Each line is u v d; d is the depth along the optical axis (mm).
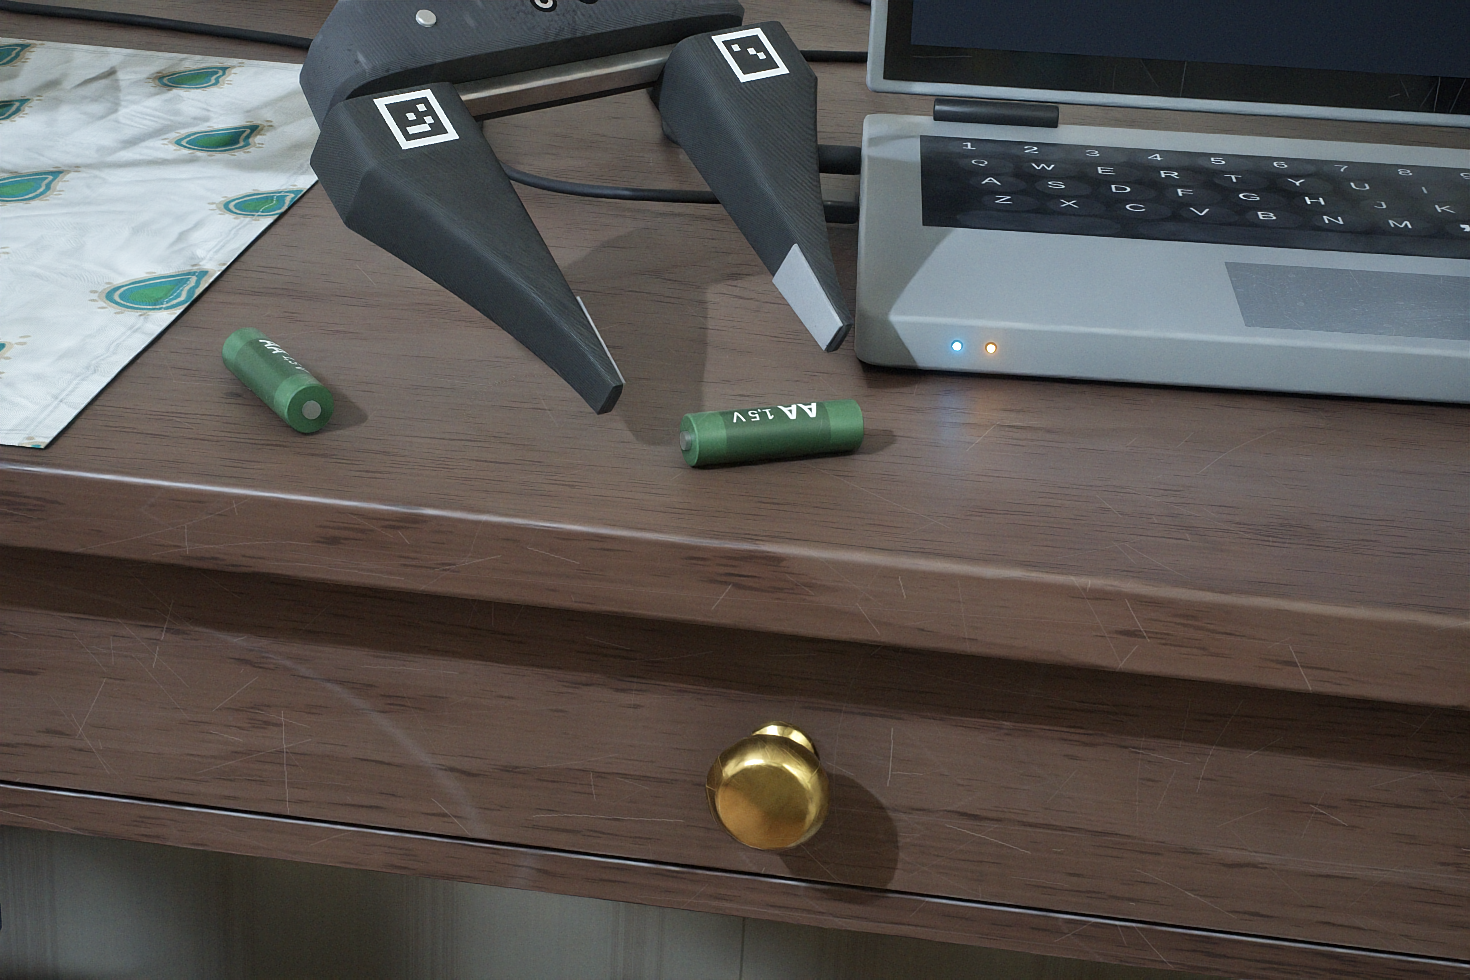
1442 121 1041
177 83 1108
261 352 809
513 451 790
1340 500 786
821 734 802
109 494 765
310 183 1000
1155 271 900
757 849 788
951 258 901
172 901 1661
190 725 833
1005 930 819
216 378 829
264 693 825
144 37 1172
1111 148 1023
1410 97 1039
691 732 808
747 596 747
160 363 838
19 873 1670
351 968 1659
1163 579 733
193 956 1673
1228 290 886
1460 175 1013
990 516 765
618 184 1019
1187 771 789
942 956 1596
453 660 811
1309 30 1037
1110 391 855
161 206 967
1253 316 864
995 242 918
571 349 776
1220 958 812
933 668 789
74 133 1041
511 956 1639
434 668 813
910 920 823
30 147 1021
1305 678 732
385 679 817
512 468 779
